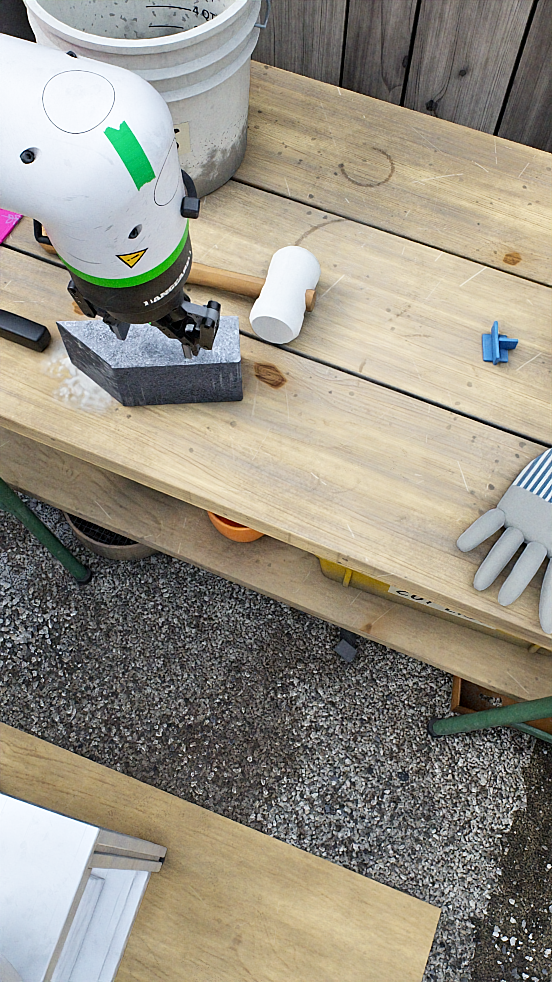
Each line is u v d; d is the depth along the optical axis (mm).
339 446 920
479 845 1499
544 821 1519
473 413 938
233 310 992
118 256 584
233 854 1483
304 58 1206
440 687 1609
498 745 1565
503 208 1058
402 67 1154
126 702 1594
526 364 964
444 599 864
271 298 930
